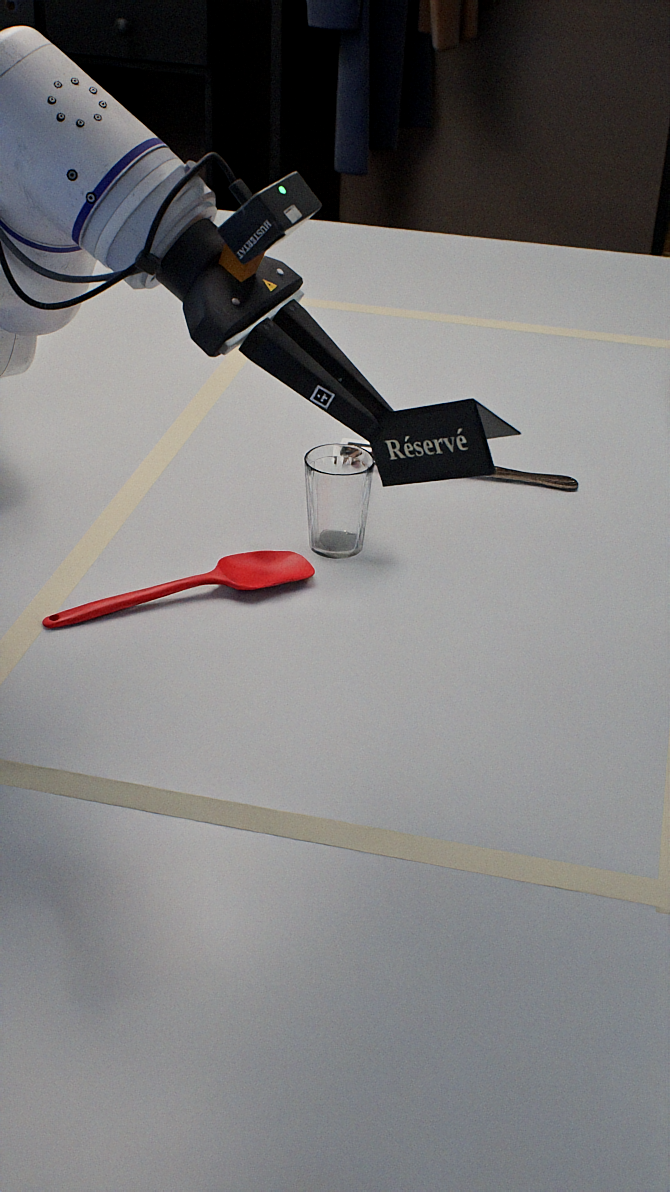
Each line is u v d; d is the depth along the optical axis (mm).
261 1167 927
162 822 1200
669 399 1945
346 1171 926
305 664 1398
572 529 1638
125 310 2150
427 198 3977
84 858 1161
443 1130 955
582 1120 965
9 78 1082
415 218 4012
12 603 1472
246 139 3729
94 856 1163
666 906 1136
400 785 1250
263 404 1890
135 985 1051
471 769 1272
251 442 1796
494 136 3852
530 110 3797
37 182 1098
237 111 3624
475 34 3253
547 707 1352
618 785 1260
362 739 1302
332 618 1468
